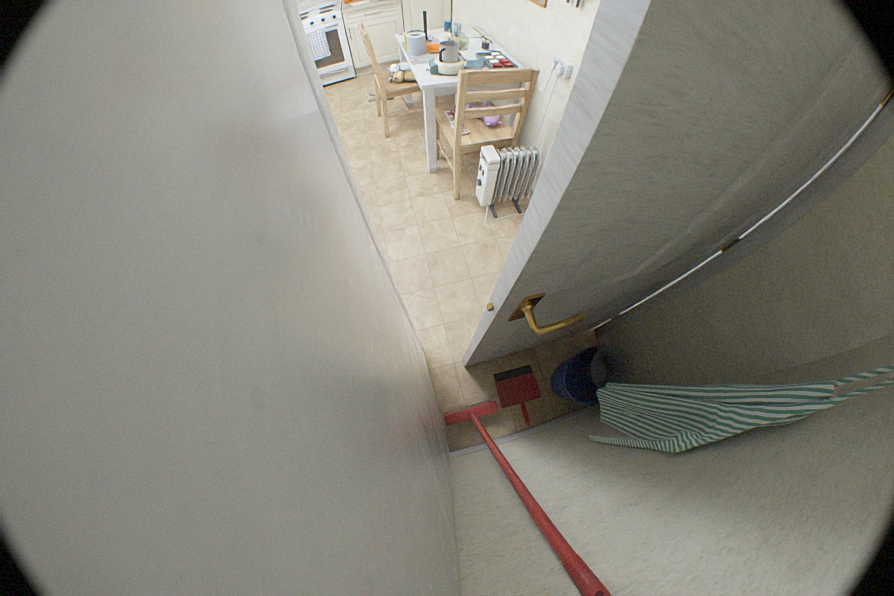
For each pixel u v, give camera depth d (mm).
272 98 102
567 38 905
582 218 264
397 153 2036
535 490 596
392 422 237
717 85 98
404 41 1500
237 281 69
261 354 74
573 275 477
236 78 67
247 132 79
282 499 58
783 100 87
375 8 1744
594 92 134
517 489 498
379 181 1937
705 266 703
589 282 566
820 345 277
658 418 607
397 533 137
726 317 648
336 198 226
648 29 73
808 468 110
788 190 282
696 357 812
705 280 713
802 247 317
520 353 1532
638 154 176
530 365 1509
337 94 2412
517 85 1363
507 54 1412
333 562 64
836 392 149
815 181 218
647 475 424
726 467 275
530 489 613
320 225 166
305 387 98
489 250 1740
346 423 129
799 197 285
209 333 52
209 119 55
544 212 260
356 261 264
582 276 481
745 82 90
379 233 1787
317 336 125
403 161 2003
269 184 99
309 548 57
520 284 416
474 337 902
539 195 260
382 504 135
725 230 449
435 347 1547
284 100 119
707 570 118
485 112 1238
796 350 365
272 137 103
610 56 105
